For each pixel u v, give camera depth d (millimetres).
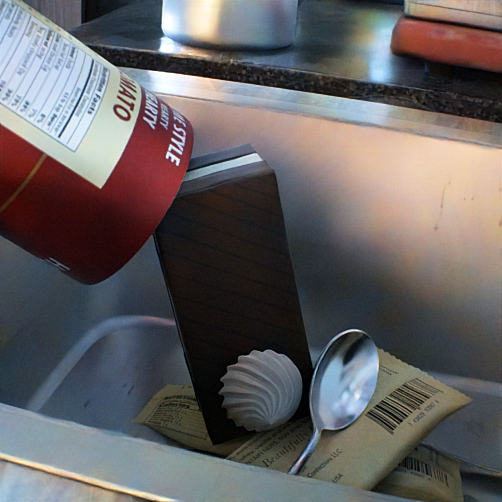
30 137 303
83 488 201
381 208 486
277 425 377
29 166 306
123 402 476
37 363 467
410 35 576
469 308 496
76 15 2841
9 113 298
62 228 323
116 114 321
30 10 317
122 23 673
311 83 576
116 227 326
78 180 314
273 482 206
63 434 216
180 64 594
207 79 536
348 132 473
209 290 363
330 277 511
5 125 298
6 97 296
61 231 324
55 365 492
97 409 468
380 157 474
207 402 384
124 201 323
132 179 323
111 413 466
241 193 349
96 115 315
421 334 510
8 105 297
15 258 420
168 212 345
